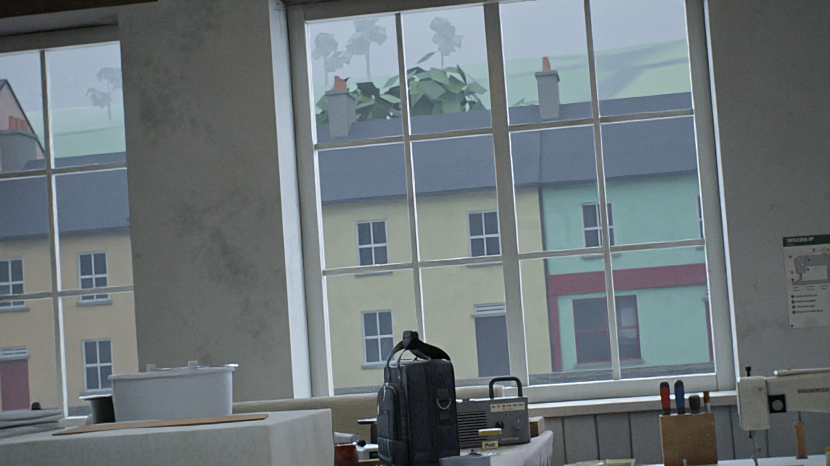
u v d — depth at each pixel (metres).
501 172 5.439
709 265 5.288
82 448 2.826
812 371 4.186
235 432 2.794
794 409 4.185
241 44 5.313
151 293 5.306
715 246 5.289
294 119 5.546
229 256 5.272
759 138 5.024
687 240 5.327
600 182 5.383
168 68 5.347
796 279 4.976
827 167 4.985
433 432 3.528
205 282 5.279
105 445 2.821
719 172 5.201
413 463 3.523
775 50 5.034
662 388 4.501
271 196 5.262
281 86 5.395
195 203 5.302
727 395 4.964
